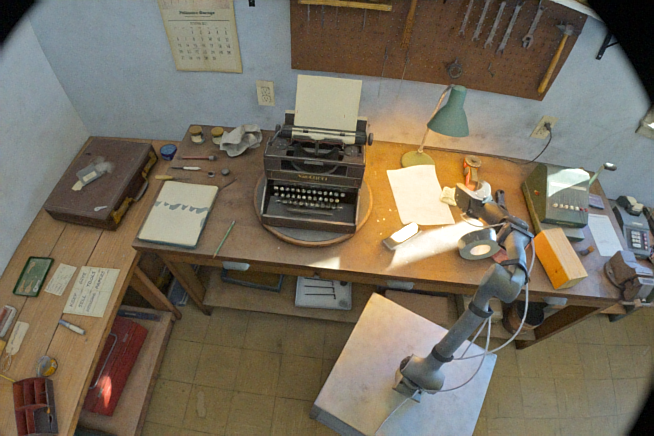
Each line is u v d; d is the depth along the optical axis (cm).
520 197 130.2
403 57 110.0
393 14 97.9
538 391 168.2
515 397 166.8
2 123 107.4
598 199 129.9
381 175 134.3
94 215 120.7
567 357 178.2
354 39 106.8
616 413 158.6
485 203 96.8
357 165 102.2
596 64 99.0
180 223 116.4
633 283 101.9
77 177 131.2
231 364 174.7
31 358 100.1
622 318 190.9
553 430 156.7
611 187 147.7
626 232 131.8
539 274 110.9
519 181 135.1
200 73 126.6
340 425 146.9
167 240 112.4
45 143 132.3
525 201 129.1
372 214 123.3
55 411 91.6
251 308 171.1
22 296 112.0
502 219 90.9
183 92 135.1
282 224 112.2
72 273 117.8
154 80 130.8
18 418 82.6
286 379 171.3
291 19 103.2
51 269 118.5
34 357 100.3
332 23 103.0
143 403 149.1
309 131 107.5
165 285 190.8
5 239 117.4
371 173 134.7
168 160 150.1
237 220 120.4
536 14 87.0
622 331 186.1
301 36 108.0
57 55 121.1
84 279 116.6
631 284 101.9
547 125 123.7
